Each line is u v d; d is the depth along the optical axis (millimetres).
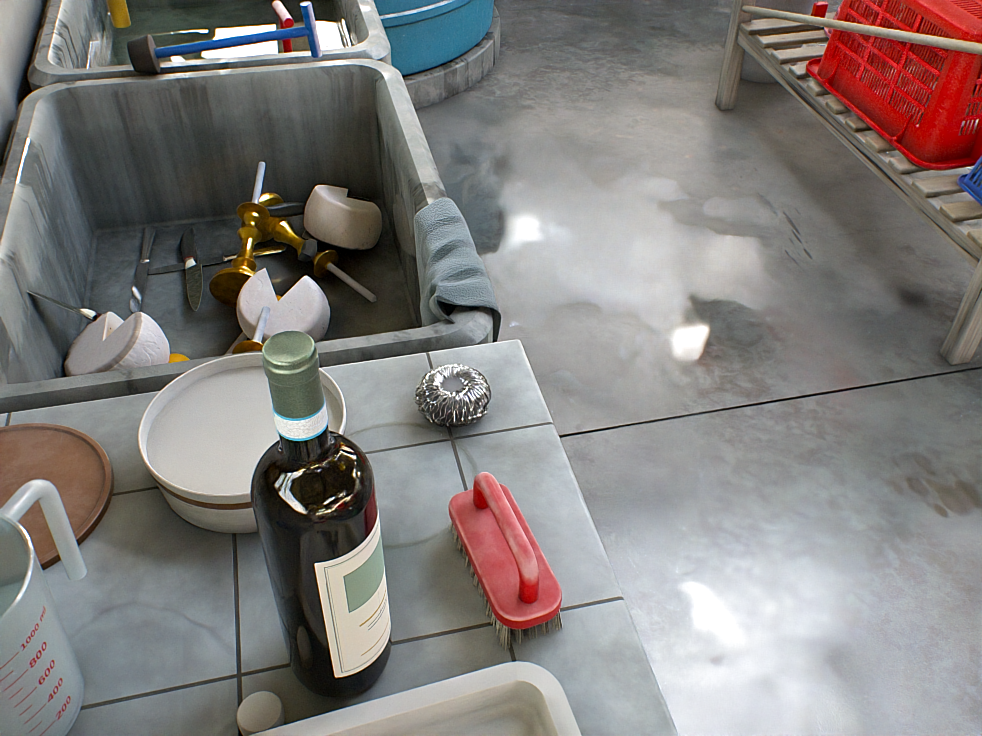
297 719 671
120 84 1467
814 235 2602
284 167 1607
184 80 1484
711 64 3421
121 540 787
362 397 918
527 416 900
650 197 2743
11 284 1113
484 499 756
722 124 3081
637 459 1970
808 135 3028
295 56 1548
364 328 1420
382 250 1574
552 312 2337
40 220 1281
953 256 2531
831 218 2666
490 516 758
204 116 1518
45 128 1386
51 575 761
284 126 1560
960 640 1661
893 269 2485
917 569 1771
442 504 818
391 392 923
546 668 702
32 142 1335
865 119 2442
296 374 502
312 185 1642
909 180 2276
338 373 943
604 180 2812
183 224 1625
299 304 1328
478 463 854
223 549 781
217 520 777
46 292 1255
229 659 706
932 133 2261
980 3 2215
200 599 744
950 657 1635
